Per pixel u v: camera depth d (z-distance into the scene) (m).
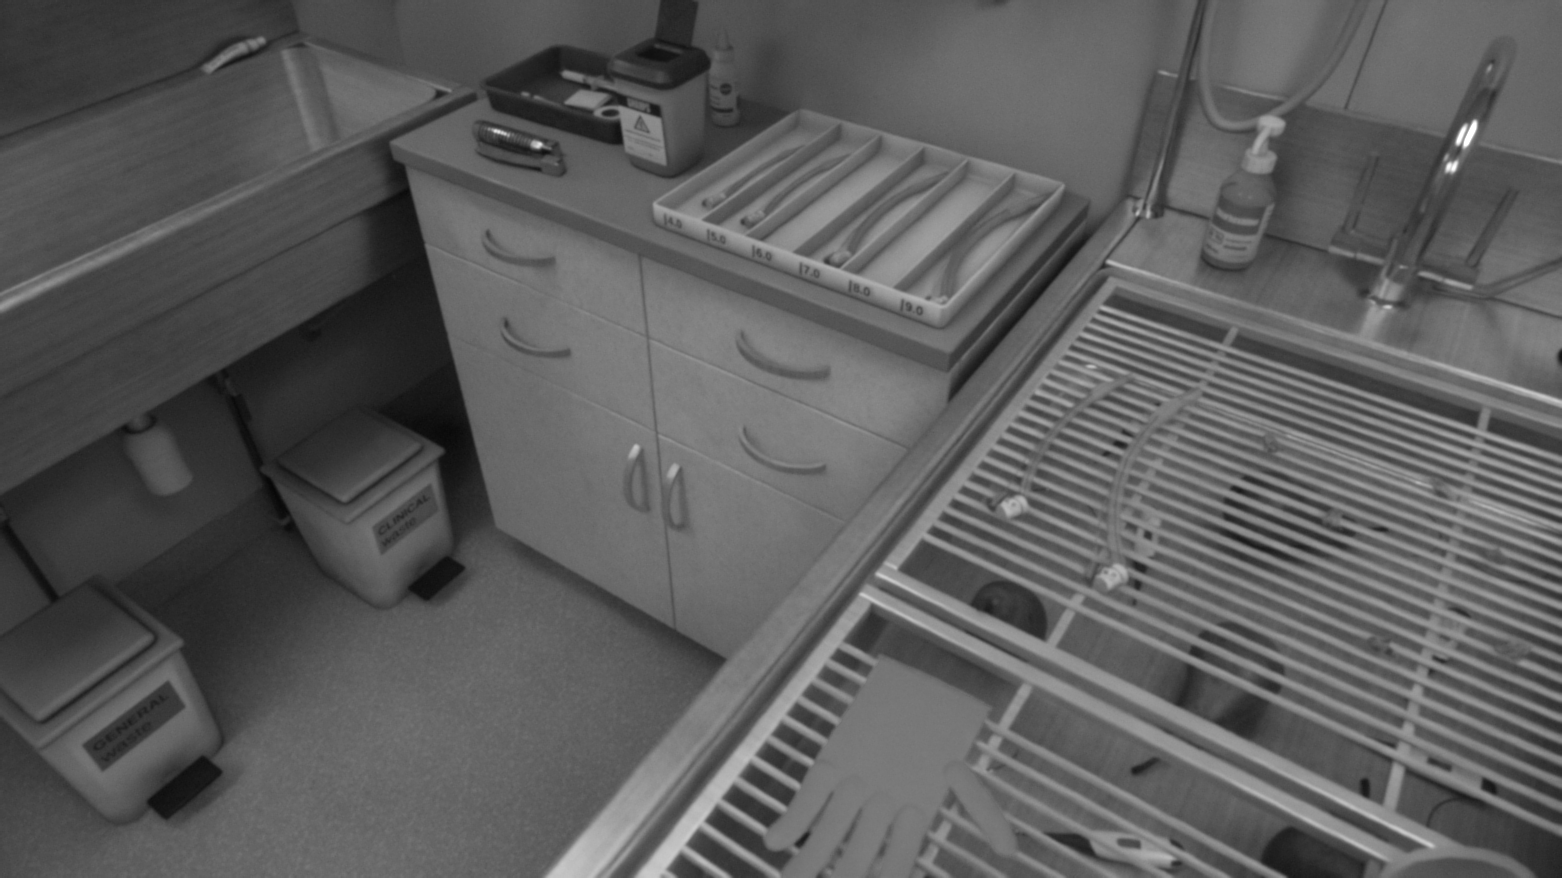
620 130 1.431
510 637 1.918
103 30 1.517
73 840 1.621
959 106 1.369
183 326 1.372
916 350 1.109
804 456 1.339
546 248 1.408
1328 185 1.150
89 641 1.541
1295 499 0.990
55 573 1.780
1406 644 0.947
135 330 1.318
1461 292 1.119
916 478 0.908
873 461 1.269
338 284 1.558
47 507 1.725
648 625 1.938
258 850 1.609
